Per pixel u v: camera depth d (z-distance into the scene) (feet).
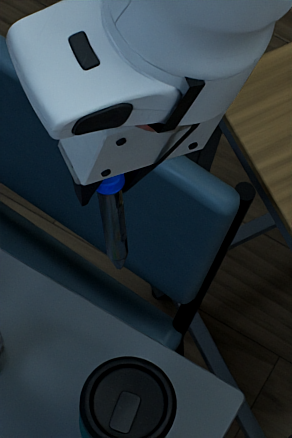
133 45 1.829
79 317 3.755
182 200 3.704
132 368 3.146
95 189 2.403
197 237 3.828
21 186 4.317
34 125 3.903
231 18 1.693
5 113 3.959
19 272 3.792
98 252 6.402
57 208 4.279
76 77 1.860
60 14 1.898
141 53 1.828
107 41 1.879
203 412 3.678
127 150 2.144
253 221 6.075
